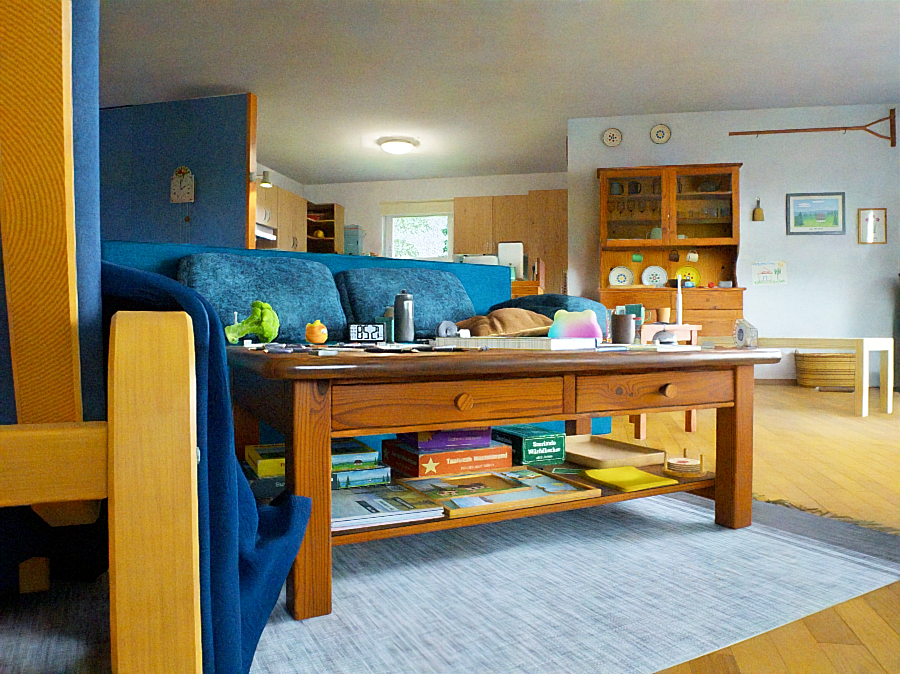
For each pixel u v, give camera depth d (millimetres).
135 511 421
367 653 964
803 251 5758
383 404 1145
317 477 1083
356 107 5911
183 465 437
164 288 513
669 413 3845
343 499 1325
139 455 426
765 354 1527
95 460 419
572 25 4273
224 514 581
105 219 5825
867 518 1661
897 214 5583
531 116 6151
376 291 2906
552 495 1399
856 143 5654
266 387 1260
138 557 418
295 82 5294
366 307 2838
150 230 5719
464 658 951
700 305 5502
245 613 927
